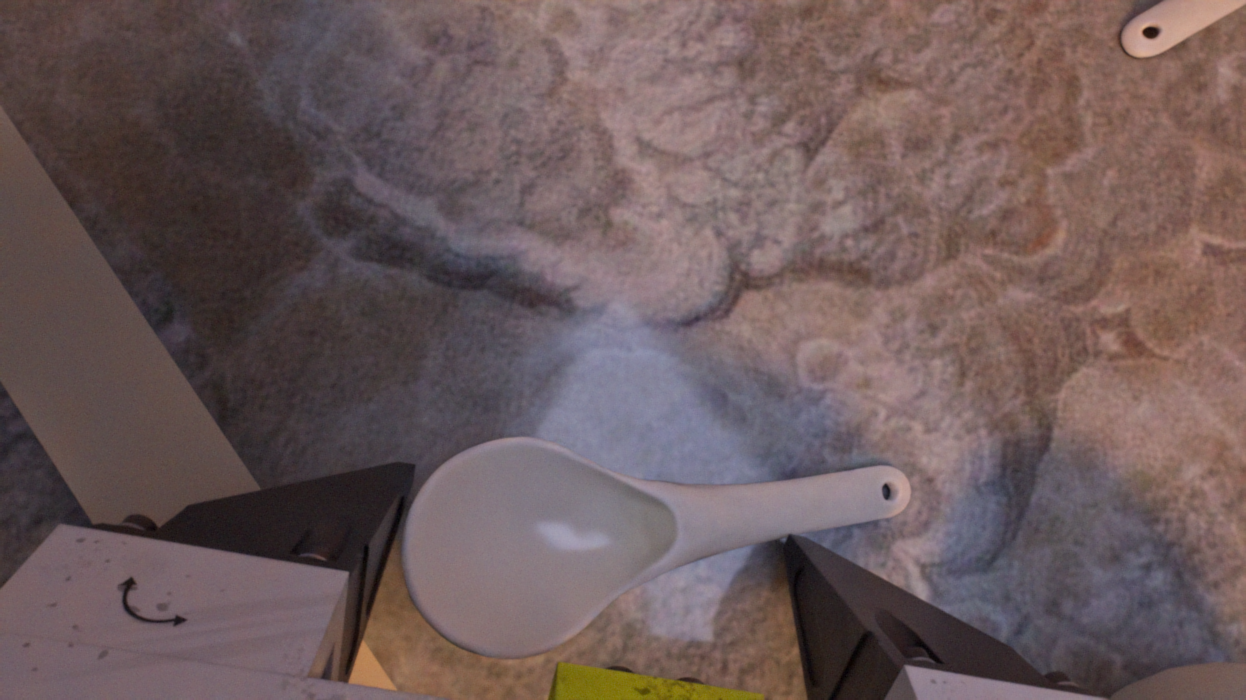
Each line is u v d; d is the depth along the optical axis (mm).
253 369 211
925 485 221
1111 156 246
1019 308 234
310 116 226
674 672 206
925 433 224
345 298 217
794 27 245
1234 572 224
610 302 223
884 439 223
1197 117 252
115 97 223
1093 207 242
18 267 211
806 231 233
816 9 247
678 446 217
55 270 212
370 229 222
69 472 202
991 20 252
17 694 97
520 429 214
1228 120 252
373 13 234
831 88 242
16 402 204
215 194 220
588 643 205
